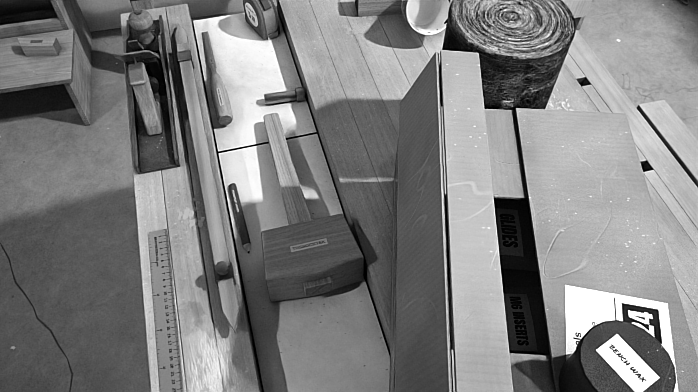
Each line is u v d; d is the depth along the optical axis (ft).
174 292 2.543
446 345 1.559
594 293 1.952
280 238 2.621
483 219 1.783
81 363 5.295
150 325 2.452
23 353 5.342
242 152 3.160
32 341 5.409
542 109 2.443
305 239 2.616
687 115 7.174
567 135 2.360
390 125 3.123
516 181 2.243
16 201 6.317
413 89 2.349
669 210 2.824
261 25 3.602
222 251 2.587
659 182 2.922
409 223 2.015
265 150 3.170
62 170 6.569
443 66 2.171
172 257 2.642
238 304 2.512
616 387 1.556
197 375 2.332
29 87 6.309
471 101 2.073
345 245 2.594
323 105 3.203
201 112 3.121
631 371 1.581
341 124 3.123
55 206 6.285
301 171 3.090
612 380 1.567
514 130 2.395
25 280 5.771
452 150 1.937
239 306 2.507
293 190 2.879
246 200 2.977
